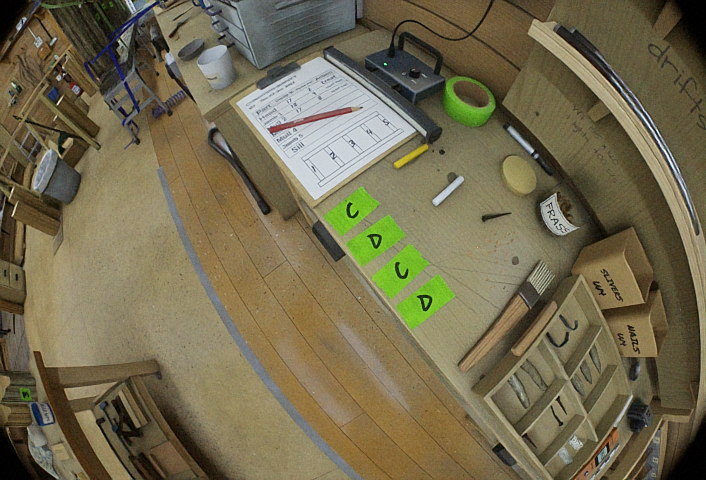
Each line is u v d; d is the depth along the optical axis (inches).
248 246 47.20
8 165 42.04
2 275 28.20
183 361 40.65
